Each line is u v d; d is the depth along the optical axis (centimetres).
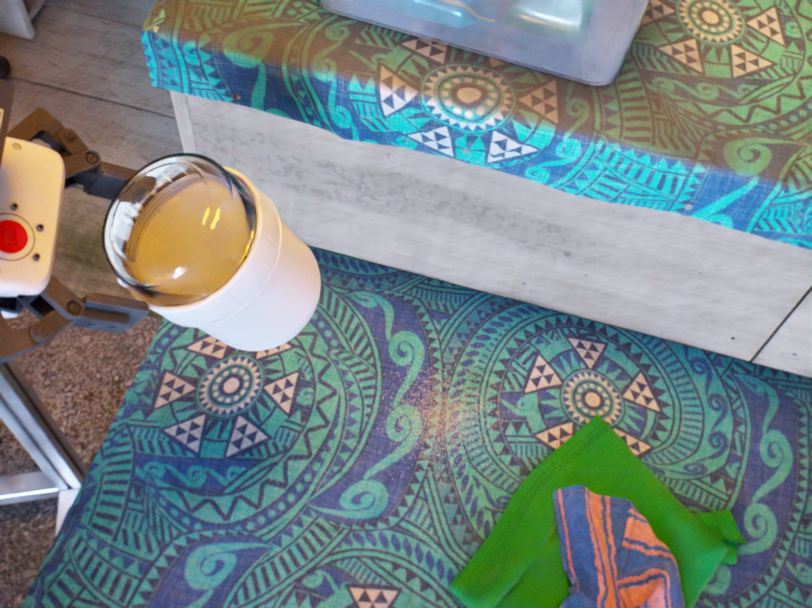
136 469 87.3
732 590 85.0
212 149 94.1
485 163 76.5
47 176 55.6
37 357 180.1
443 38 76.7
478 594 81.4
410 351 97.2
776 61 78.3
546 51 76.7
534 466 90.6
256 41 74.6
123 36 235.4
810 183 70.2
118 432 89.2
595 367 97.8
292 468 88.5
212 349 95.4
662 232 86.0
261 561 83.2
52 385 176.9
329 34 75.9
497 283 100.5
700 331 97.8
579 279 95.8
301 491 87.3
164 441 89.1
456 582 82.7
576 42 72.9
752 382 98.3
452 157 77.0
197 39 74.3
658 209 75.4
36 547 158.8
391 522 86.2
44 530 160.6
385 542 85.0
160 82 79.0
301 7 77.6
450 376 95.8
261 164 94.0
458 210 91.6
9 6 223.6
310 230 101.8
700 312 94.9
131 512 84.8
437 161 86.2
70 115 218.0
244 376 93.8
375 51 75.1
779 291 88.6
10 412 125.8
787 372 99.4
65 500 150.8
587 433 92.9
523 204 88.1
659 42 78.5
